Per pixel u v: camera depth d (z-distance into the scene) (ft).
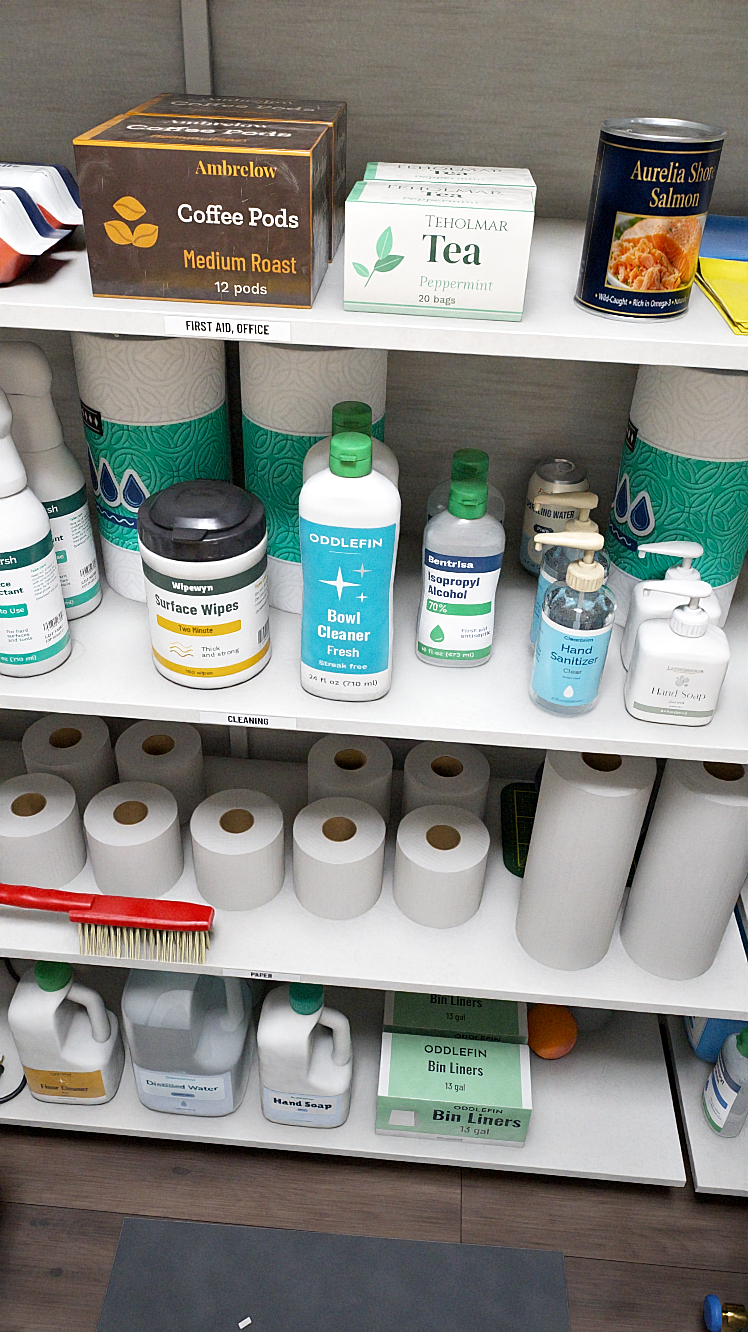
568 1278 4.504
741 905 4.104
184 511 2.831
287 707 3.034
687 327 2.342
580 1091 4.740
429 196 2.270
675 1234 4.672
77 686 3.083
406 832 3.897
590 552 2.790
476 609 3.088
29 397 2.951
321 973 3.747
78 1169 4.825
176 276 2.337
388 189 2.317
